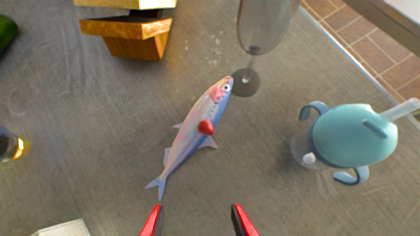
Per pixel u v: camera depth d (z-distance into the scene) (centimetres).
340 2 132.6
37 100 40.4
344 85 32.0
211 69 36.0
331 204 28.9
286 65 34.1
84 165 36.0
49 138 38.2
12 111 40.7
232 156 32.4
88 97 38.7
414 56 118.8
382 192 28.3
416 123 29.4
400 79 117.4
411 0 34.8
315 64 33.4
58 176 36.3
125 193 33.8
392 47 121.8
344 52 33.1
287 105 32.7
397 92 116.2
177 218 31.7
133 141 35.5
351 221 28.1
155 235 8.5
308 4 135.7
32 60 42.6
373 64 121.4
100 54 40.3
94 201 34.3
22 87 41.6
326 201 29.1
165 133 34.9
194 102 35.2
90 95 38.7
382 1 35.8
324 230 28.4
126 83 38.1
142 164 34.4
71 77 40.2
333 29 129.6
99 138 36.6
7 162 38.5
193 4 39.4
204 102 30.8
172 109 35.6
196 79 36.1
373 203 28.2
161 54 36.7
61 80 40.5
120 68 38.9
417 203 27.4
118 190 34.1
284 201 29.9
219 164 32.4
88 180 35.3
